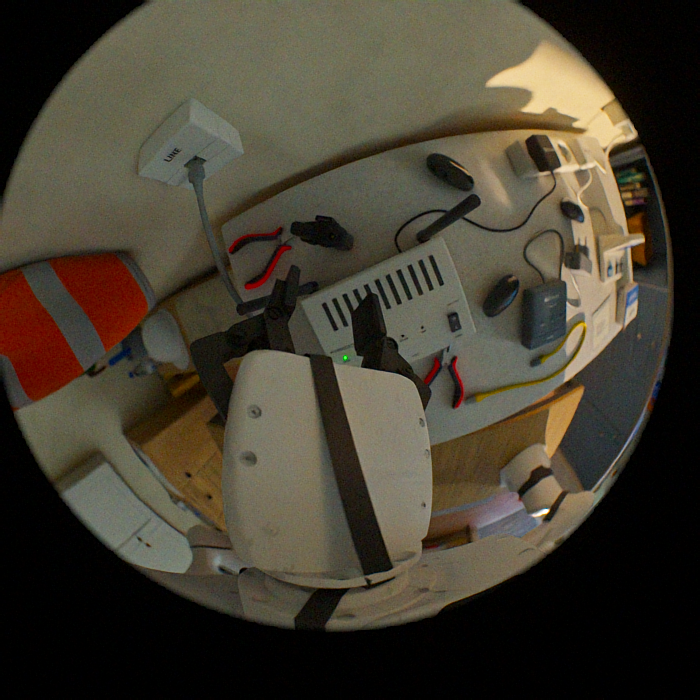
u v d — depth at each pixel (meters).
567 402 0.279
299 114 0.170
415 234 0.268
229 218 0.370
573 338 0.217
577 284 0.207
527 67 0.063
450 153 0.238
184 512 0.692
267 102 0.138
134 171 0.128
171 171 0.132
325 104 0.164
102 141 0.067
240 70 0.089
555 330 0.203
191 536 0.170
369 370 0.105
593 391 0.484
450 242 0.259
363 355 0.147
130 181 0.136
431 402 0.293
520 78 0.090
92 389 0.623
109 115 0.052
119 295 0.211
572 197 0.186
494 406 0.270
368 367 0.143
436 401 0.291
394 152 0.256
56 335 0.085
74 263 0.138
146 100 0.067
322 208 0.288
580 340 0.212
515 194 0.223
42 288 0.076
